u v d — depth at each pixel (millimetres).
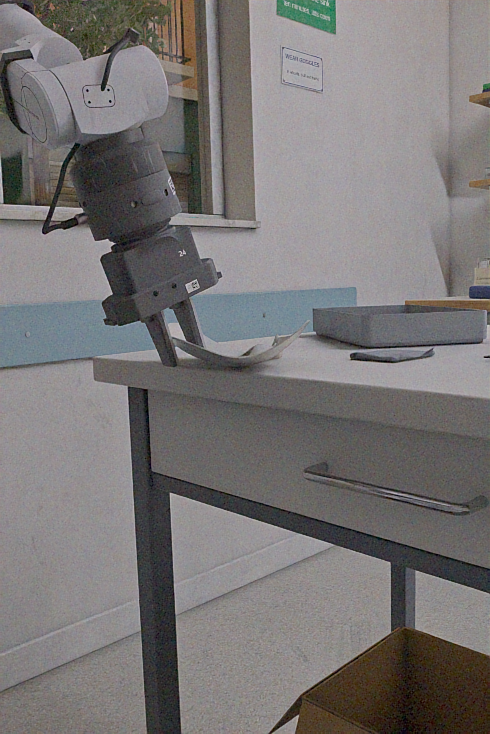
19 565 1752
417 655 1117
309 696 957
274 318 2301
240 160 2256
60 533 1827
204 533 2174
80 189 633
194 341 711
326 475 619
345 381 598
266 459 719
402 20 2706
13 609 1749
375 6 2585
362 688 1051
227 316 2158
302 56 2328
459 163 2970
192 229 2061
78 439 1845
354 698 1037
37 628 1798
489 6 2799
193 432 801
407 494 558
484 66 2843
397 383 577
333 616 2060
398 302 2809
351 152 2543
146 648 916
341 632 1965
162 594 900
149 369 792
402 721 1143
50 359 1757
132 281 646
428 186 2903
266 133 2243
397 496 563
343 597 2181
